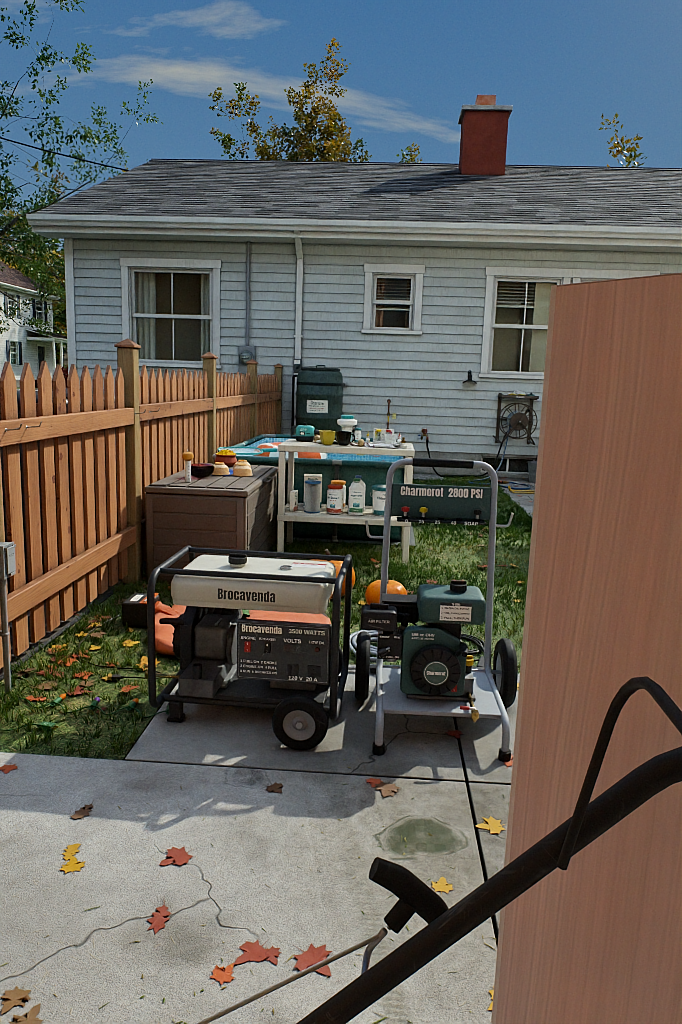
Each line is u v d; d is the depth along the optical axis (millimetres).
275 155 22137
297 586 2313
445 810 1988
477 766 2224
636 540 771
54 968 1415
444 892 1665
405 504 2626
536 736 904
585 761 846
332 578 2302
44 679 2752
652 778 507
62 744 2277
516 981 963
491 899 535
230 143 21160
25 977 1391
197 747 2281
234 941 1500
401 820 1936
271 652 2299
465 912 541
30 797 1981
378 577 4312
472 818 2016
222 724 2437
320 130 22064
